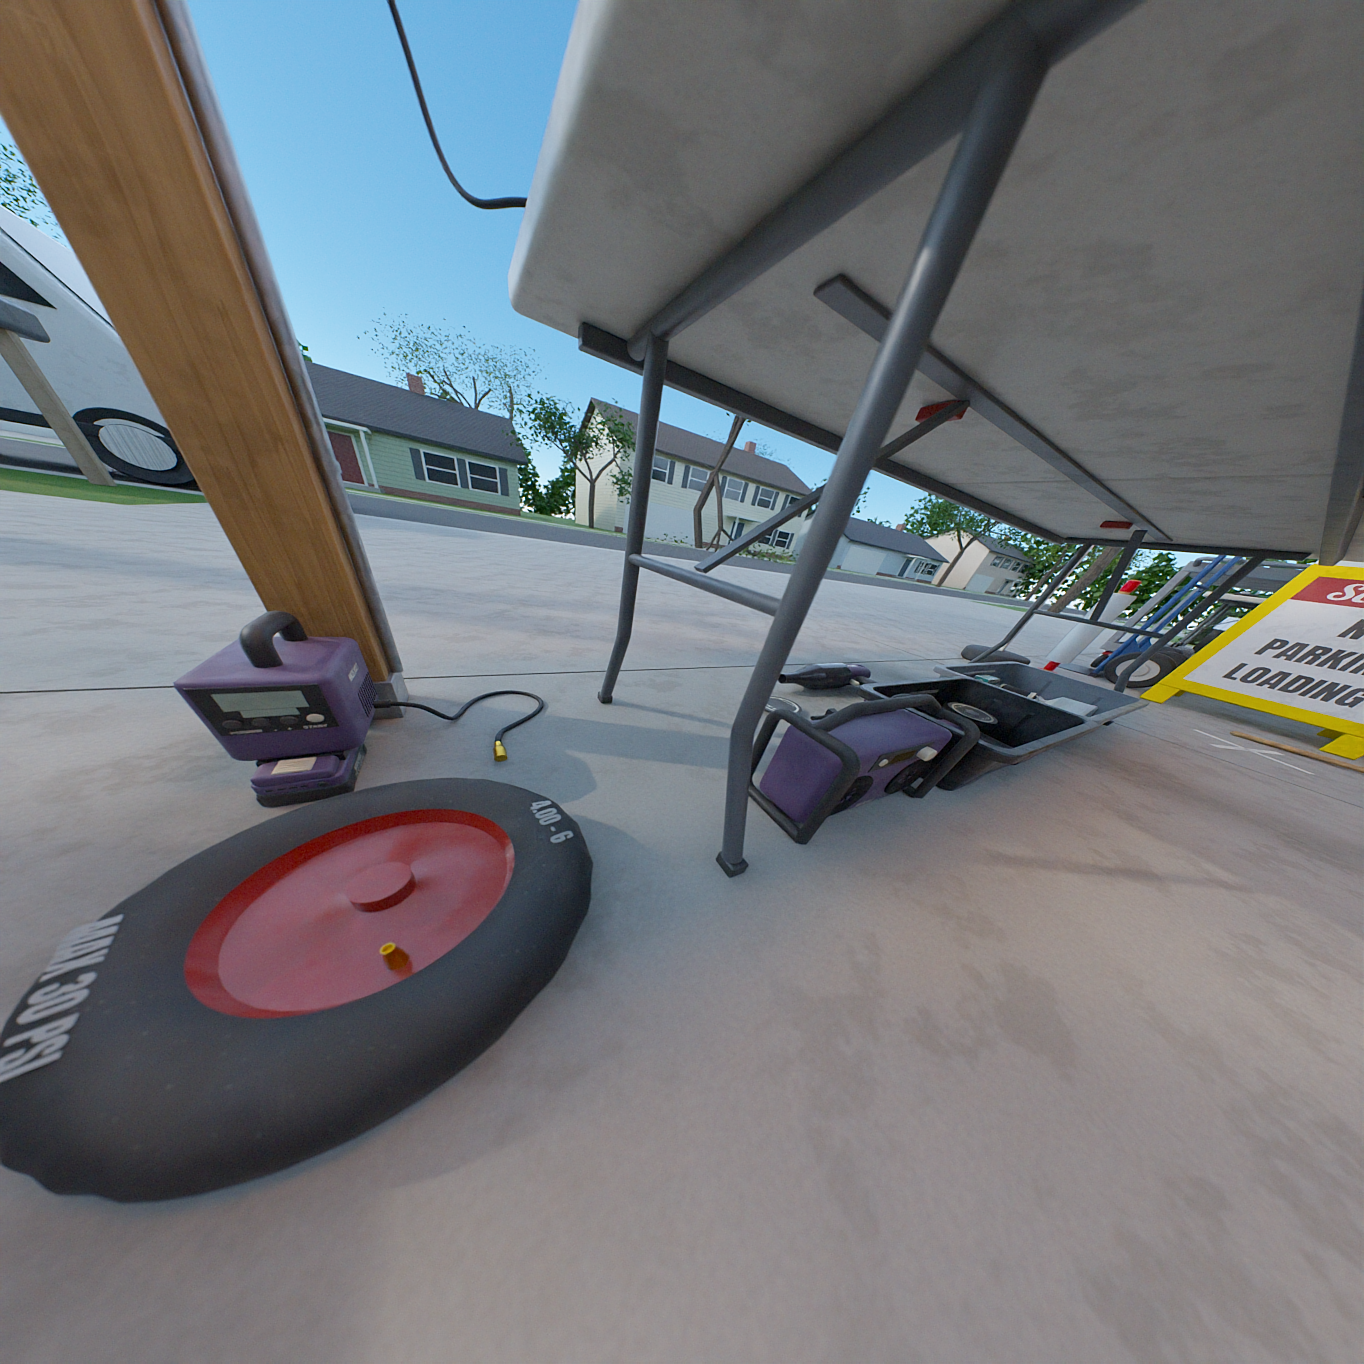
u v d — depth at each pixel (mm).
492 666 862
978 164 156
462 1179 207
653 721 741
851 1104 262
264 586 438
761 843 481
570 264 337
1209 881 559
